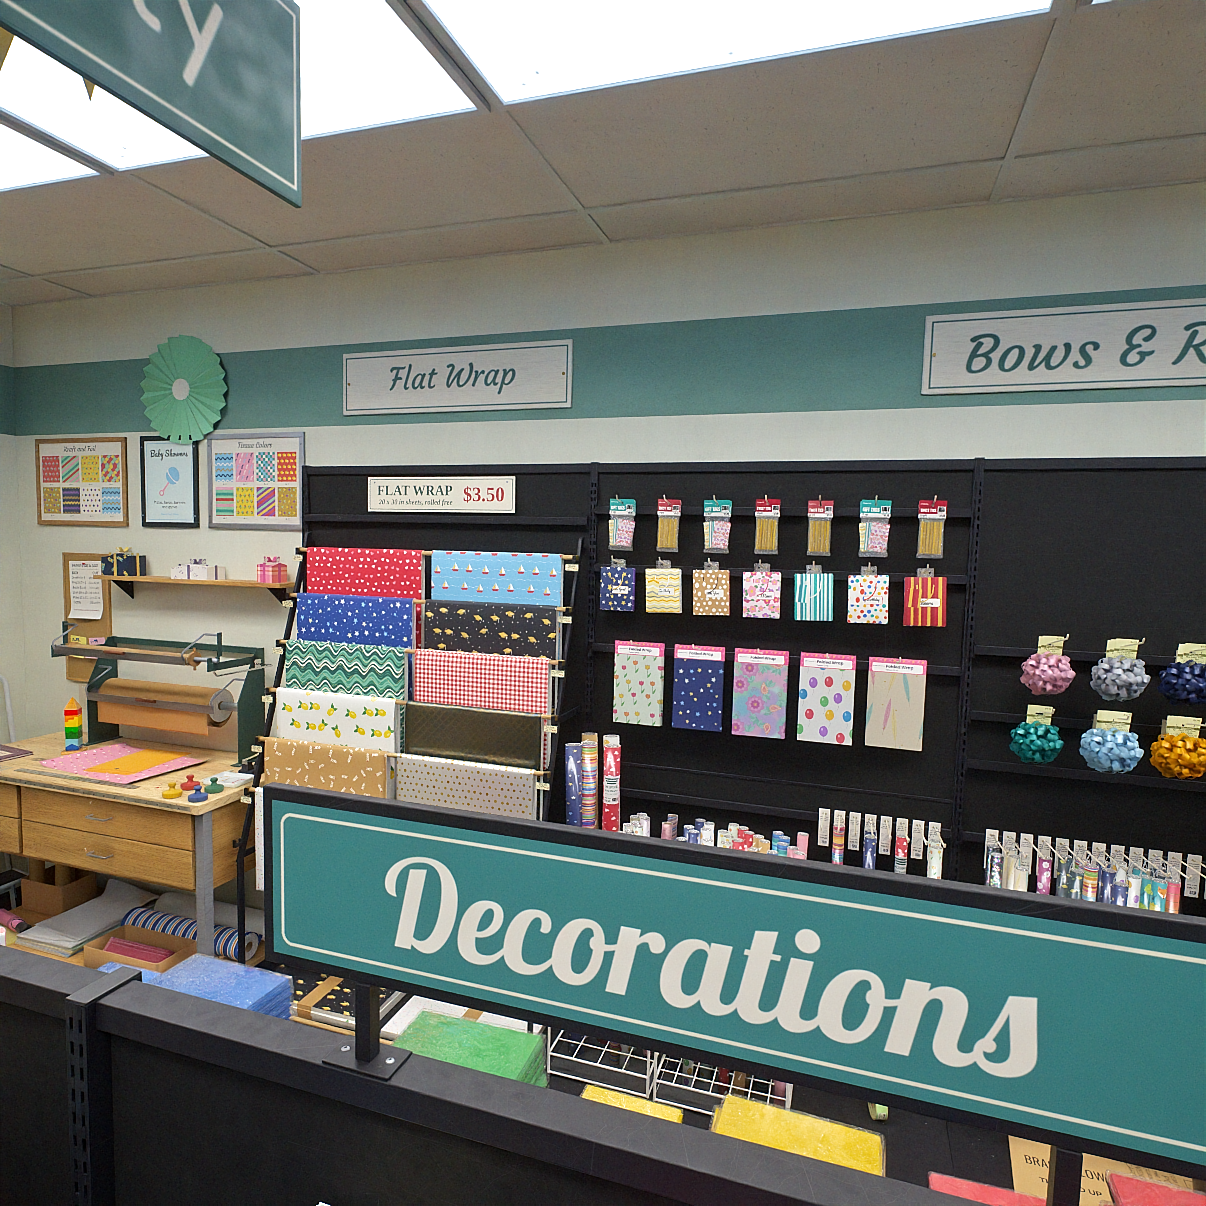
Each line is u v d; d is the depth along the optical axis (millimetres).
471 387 2891
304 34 1602
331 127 1961
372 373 3021
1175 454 2218
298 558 2984
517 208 2452
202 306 3274
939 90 1775
